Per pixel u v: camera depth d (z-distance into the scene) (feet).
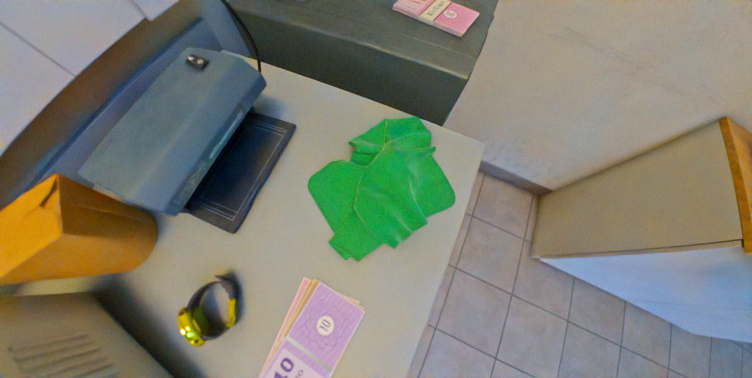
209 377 0.715
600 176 2.864
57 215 0.553
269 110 1.117
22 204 0.555
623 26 1.541
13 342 0.452
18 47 0.533
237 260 0.855
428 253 0.857
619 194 2.478
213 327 0.771
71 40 0.648
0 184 0.690
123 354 0.640
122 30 0.768
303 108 1.117
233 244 0.877
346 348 0.747
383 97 1.336
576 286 3.460
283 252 0.864
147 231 0.842
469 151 1.017
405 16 1.135
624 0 1.404
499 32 2.077
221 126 0.685
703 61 1.383
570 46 1.874
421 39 1.064
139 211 0.861
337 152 1.022
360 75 1.258
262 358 0.737
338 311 0.783
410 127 1.023
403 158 0.878
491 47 2.239
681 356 3.004
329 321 0.771
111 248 0.693
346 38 1.077
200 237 0.888
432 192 0.942
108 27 0.725
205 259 0.857
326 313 0.780
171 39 1.057
